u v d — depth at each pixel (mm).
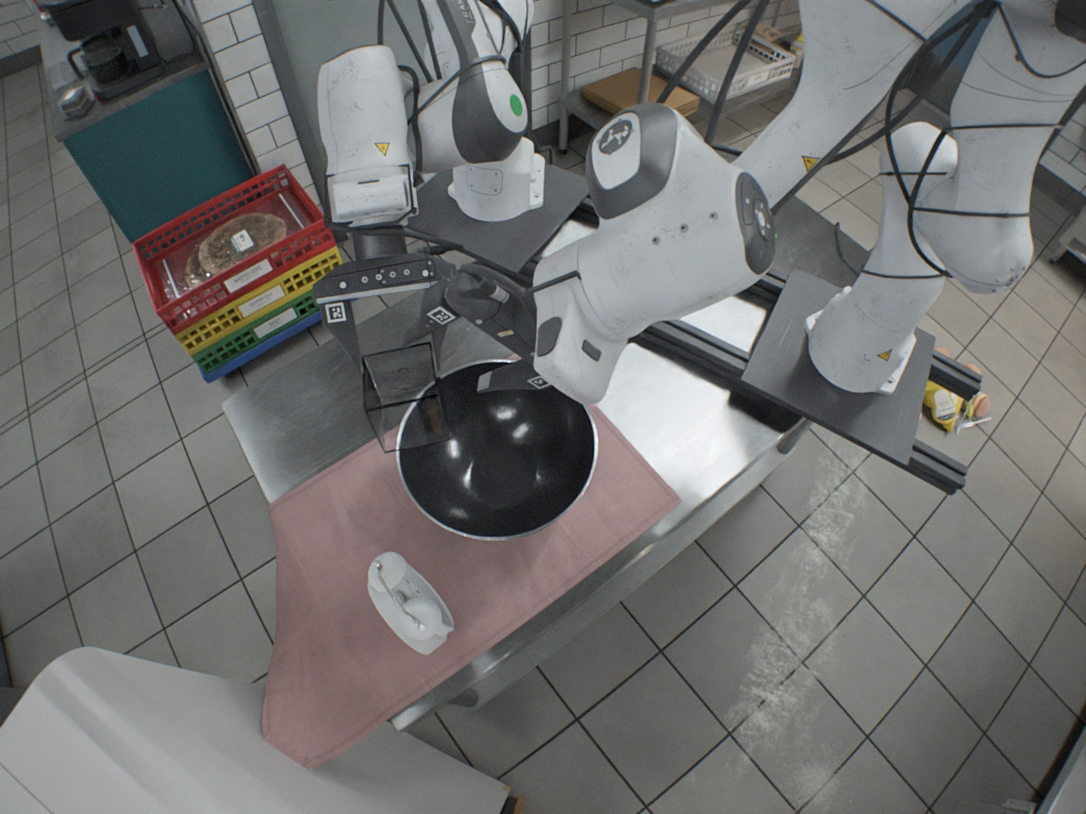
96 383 1985
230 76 1559
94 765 441
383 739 1129
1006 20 389
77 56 1633
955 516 1715
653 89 2358
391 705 668
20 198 2657
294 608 772
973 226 532
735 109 2402
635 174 388
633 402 898
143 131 1574
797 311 937
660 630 1562
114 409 1925
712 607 1594
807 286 968
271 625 1554
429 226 1037
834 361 843
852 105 392
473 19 513
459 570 762
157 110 1557
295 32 1648
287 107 1759
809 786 1322
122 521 1701
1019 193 496
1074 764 1093
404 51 1950
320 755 641
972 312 2184
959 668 1458
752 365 879
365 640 711
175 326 1618
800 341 905
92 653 536
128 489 1761
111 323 2141
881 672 1472
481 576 758
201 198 1887
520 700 1466
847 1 321
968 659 1469
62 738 450
